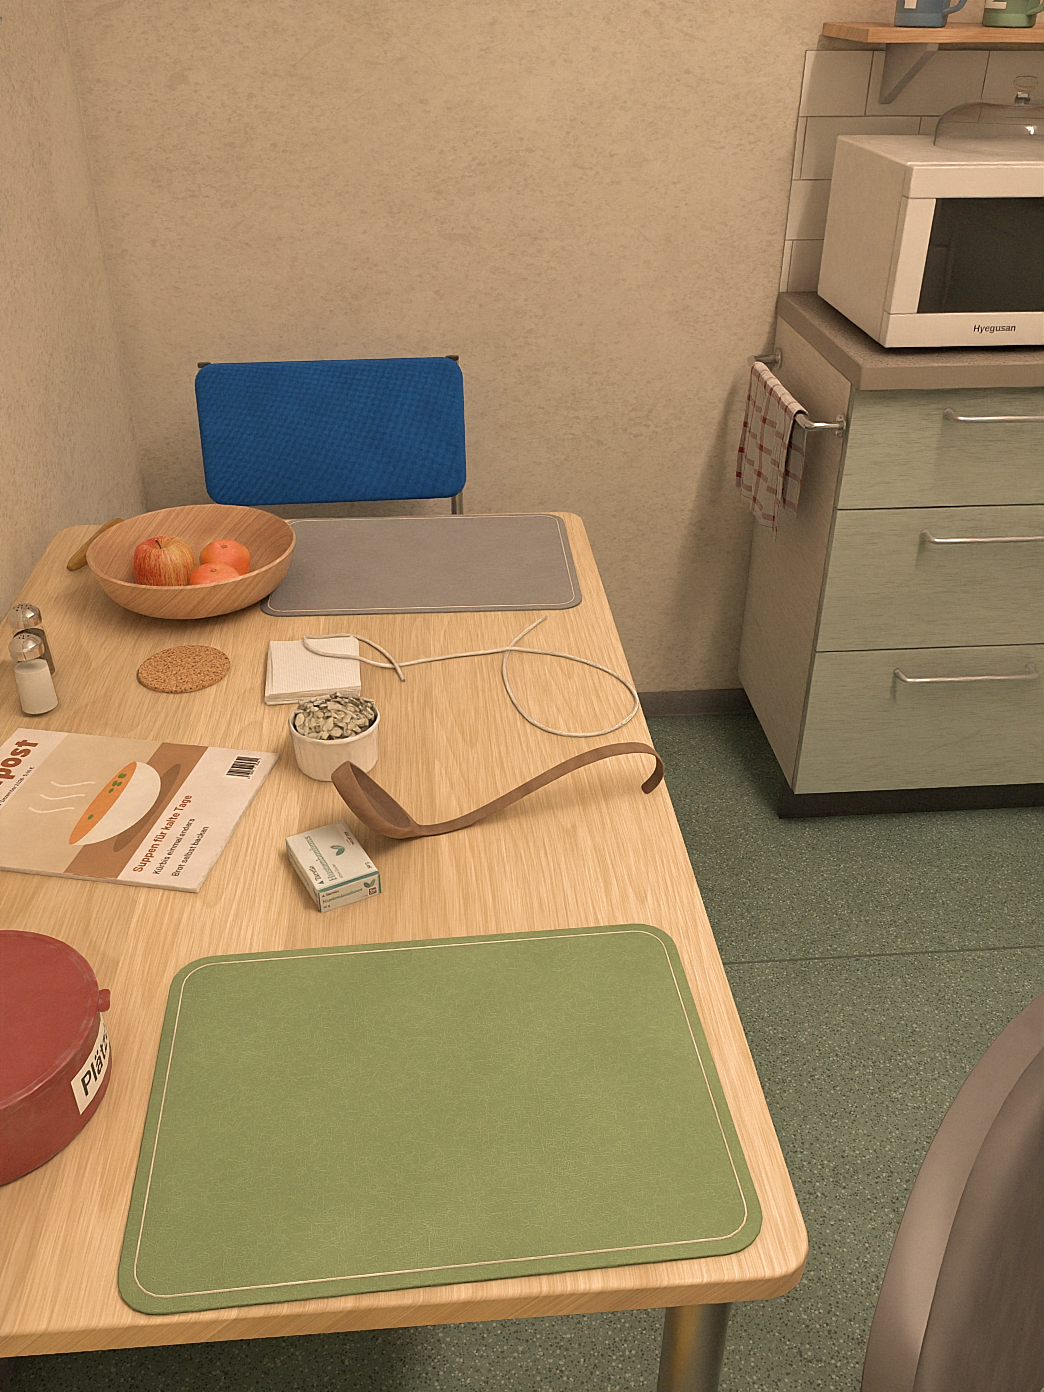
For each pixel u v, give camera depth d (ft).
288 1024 2.940
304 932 3.234
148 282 6.914
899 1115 5.701
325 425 6.735
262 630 4.698
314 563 5.203
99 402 6.576
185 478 7.538
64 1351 2.326
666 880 3.424
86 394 6.328
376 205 6.799
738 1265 2.410
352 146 6.631
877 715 7.088
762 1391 4.594
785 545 7.312
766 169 6.868
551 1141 2.651
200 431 6.695
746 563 8.167
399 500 7.729
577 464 7.700
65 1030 2.636
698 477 7.813
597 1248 2.430
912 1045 6.071
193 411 7.323
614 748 3.668
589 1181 2.564
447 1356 4.705
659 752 8.324
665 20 6.436
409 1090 2.769
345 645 4.485
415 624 4.746
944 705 7.090
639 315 7.240
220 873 3.442
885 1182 5.386
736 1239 2.448
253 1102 2.738
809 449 6.783
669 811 3.703
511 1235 2.454
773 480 6.730
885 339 5.971
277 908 3.316
